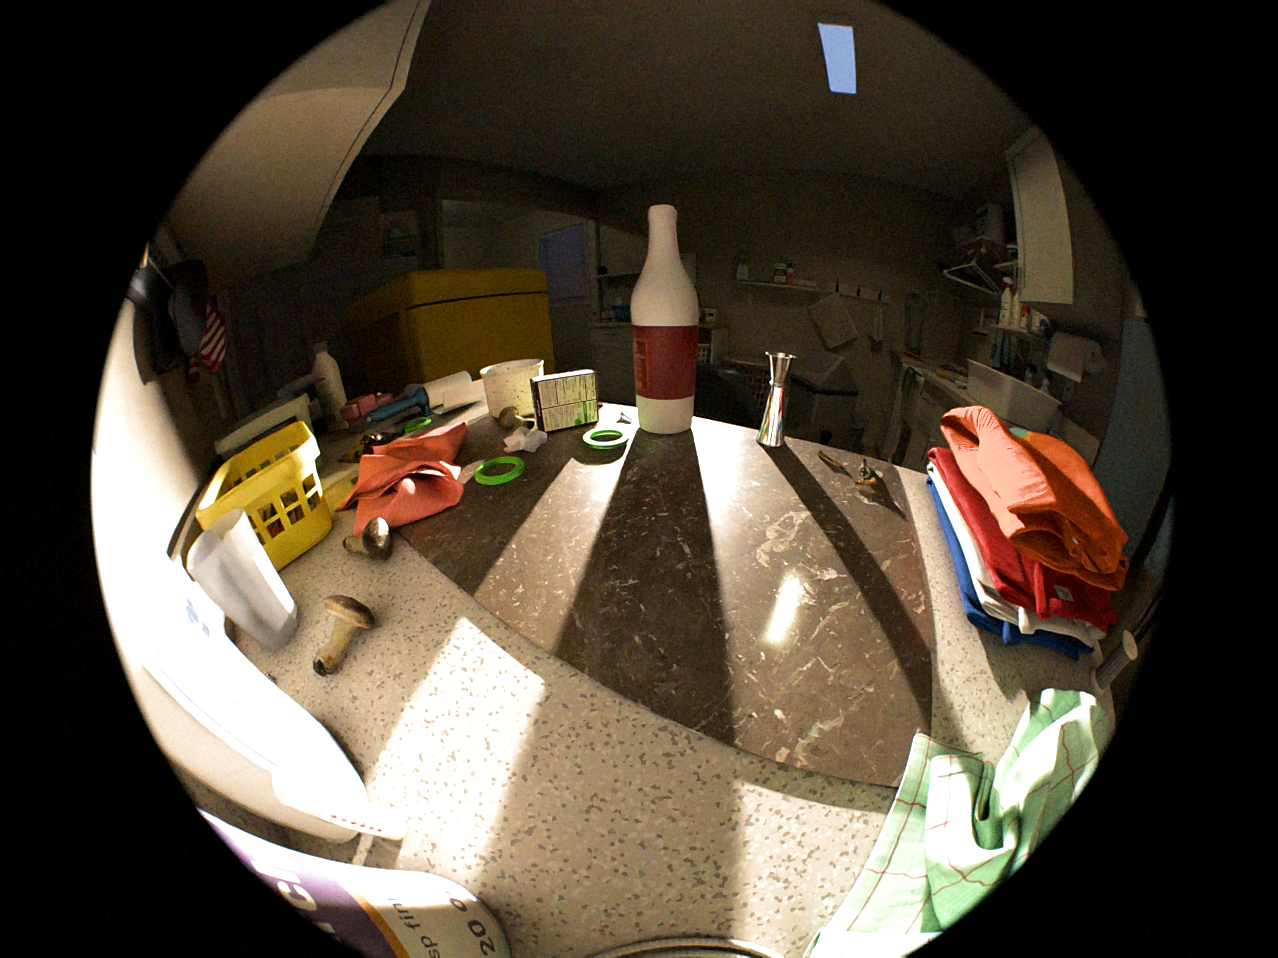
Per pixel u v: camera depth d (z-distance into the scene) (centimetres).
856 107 63.8
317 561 21.2
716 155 170.9
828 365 177.6
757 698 13.4
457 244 313.4
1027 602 9.3
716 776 10.4
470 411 56.1
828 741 10.6
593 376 42.3
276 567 18.7
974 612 13.5
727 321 274.2
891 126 65.6
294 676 11.5
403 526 26.0
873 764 8.8
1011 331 73.6
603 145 158.8
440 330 95.0
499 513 27.7
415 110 64.9
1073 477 10.0
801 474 32.0
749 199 204.0
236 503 13.8
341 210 86.6
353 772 7.6
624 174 219.5
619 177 226.5
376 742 10.1
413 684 13.7
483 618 18.3
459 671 14.9
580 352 375.6
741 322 267.9
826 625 16.5
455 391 52.4
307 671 12.2
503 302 120.4
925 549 20.9
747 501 28.2
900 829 5.4
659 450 37.5
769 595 19.1
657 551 23.2
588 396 43.3
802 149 132.9
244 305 63.6
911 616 15.6
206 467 19.9
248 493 14.9
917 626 14.8
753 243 225.0
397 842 5.8
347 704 11.4
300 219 25.4
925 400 118.7
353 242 103.3
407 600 19.0
